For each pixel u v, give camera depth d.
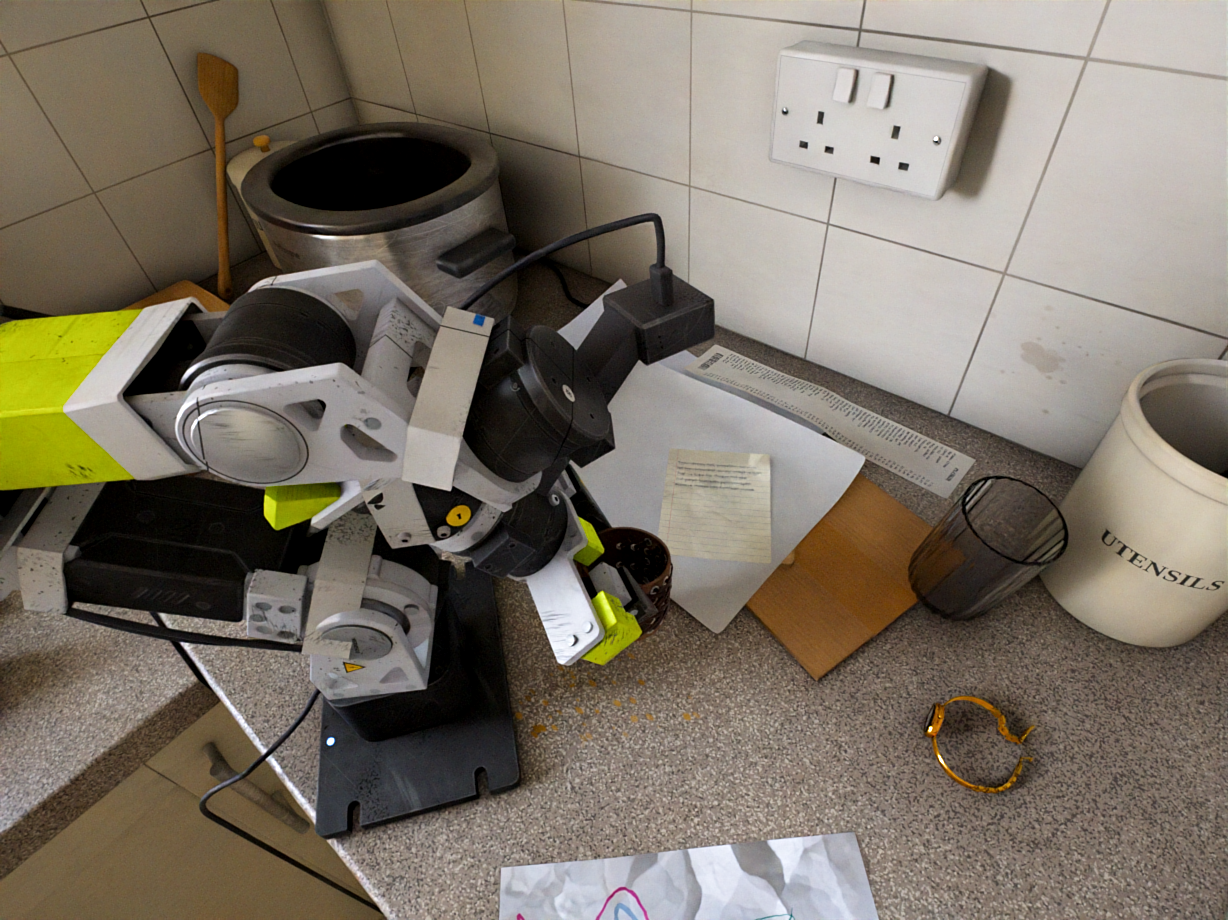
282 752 0.435
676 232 0.699
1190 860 0.354
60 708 0.467
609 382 0.320
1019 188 0.462
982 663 0.444
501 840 0.389
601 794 0.403
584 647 0.315
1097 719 0.412
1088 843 0.364
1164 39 0.366
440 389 0.245
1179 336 0.449
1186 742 0.397
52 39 0.679
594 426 0.276
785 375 0.671
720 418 0.621
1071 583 0.452
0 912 0.452
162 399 0.233
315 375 0.220
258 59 0.839
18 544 0.283
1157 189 0.410
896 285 0.569
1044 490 0.545
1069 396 0.526
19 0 0.646
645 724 0.432
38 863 0.461
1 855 0.413
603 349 0.319
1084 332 0.490
